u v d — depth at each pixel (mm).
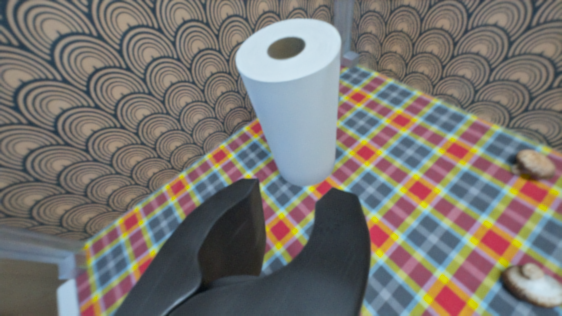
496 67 330
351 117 449
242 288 70
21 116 253
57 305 619
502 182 326
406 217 325
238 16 342
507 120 362
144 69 303
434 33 366
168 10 281
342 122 446
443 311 261
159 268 78
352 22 475
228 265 114
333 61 202
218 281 86
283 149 295
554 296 226
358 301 65
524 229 289
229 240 112
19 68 230
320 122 253
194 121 404
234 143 472
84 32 245
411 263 293
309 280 71
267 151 443
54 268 685
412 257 296
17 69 230
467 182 335
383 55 467
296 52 248
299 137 264
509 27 292
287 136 265
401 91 461
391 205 339
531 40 284
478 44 329
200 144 446
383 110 443
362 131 425
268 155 437
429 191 339
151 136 368
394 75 477
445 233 304
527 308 248
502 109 358
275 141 288
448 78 393
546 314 243
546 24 266
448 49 365
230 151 462
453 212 316
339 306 64
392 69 472
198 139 435
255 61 221
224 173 434
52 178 311
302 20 247
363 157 393
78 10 232
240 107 455
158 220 404
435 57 388
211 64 360
